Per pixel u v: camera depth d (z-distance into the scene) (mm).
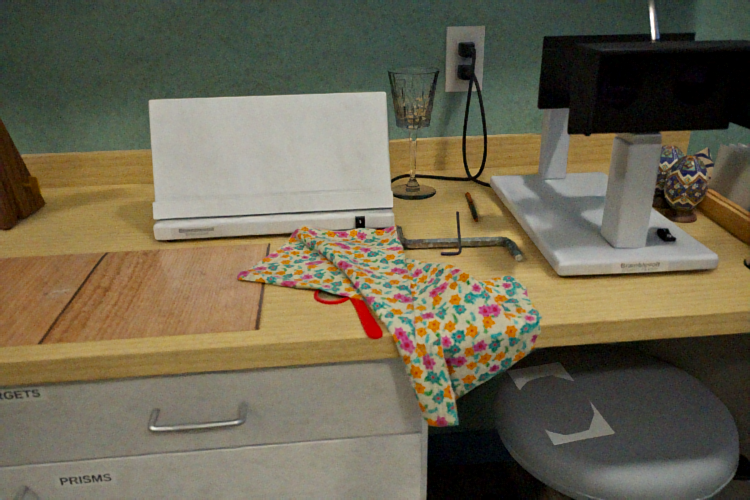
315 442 729
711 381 1168
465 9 1102
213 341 648
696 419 900
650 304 703
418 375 651
